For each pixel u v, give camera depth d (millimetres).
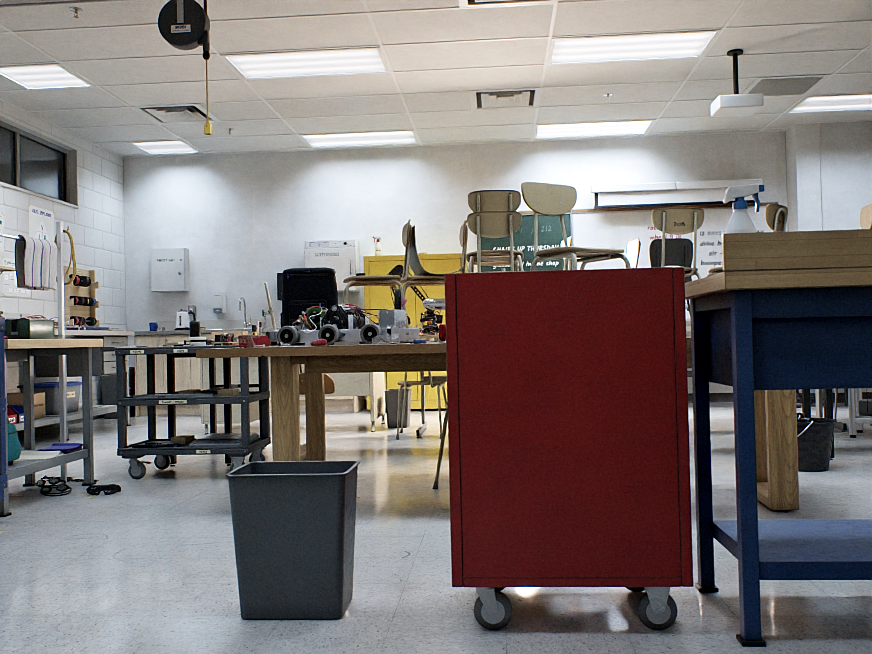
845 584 2462
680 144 9033
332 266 9039
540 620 2213
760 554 2069
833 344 2032
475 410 2106
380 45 6059
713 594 2398
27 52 6045
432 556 2891
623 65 6658
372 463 5110
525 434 2096
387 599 2423
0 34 5688
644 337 2077
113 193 9243
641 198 8939
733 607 2280
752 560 2001
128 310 9474
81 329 7230
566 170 9122
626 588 2474
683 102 7764
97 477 4819
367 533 3259
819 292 2008
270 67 6495
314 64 6450
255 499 2253
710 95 7560
